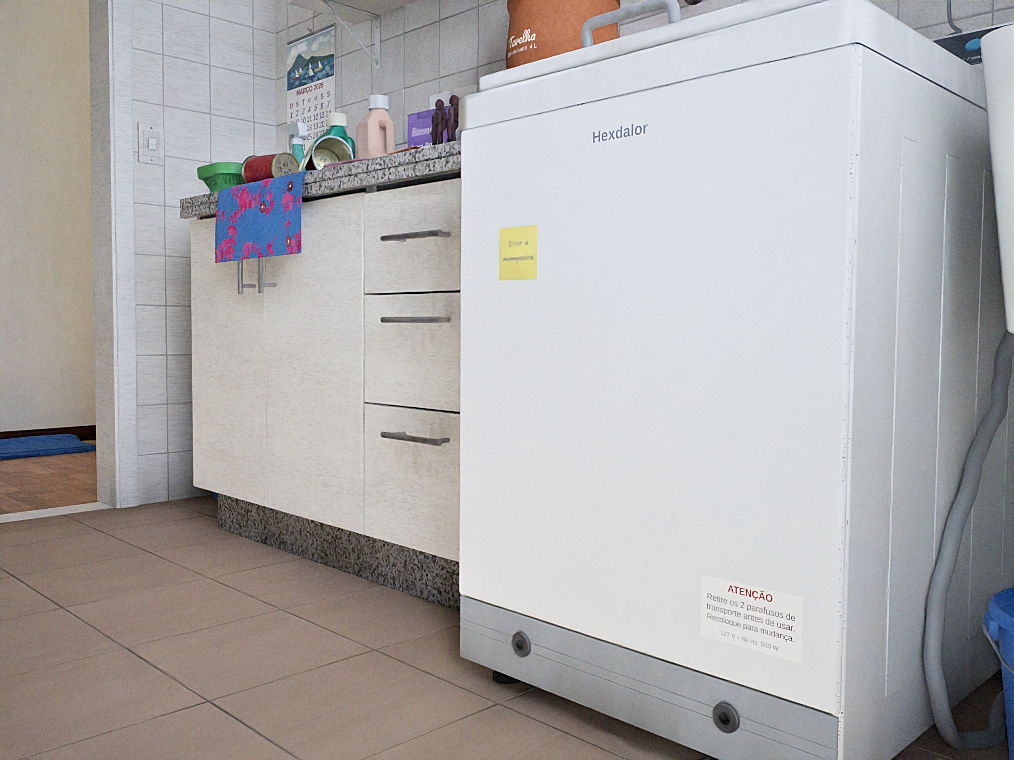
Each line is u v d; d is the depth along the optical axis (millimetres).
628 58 1137
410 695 1347
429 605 1782
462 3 2346
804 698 995
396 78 2551
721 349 1055
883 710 1051
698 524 1086
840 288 951
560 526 1246
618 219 1157
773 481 1013
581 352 1208
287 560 2113
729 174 1040
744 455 1038
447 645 1559
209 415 2304
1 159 3963
